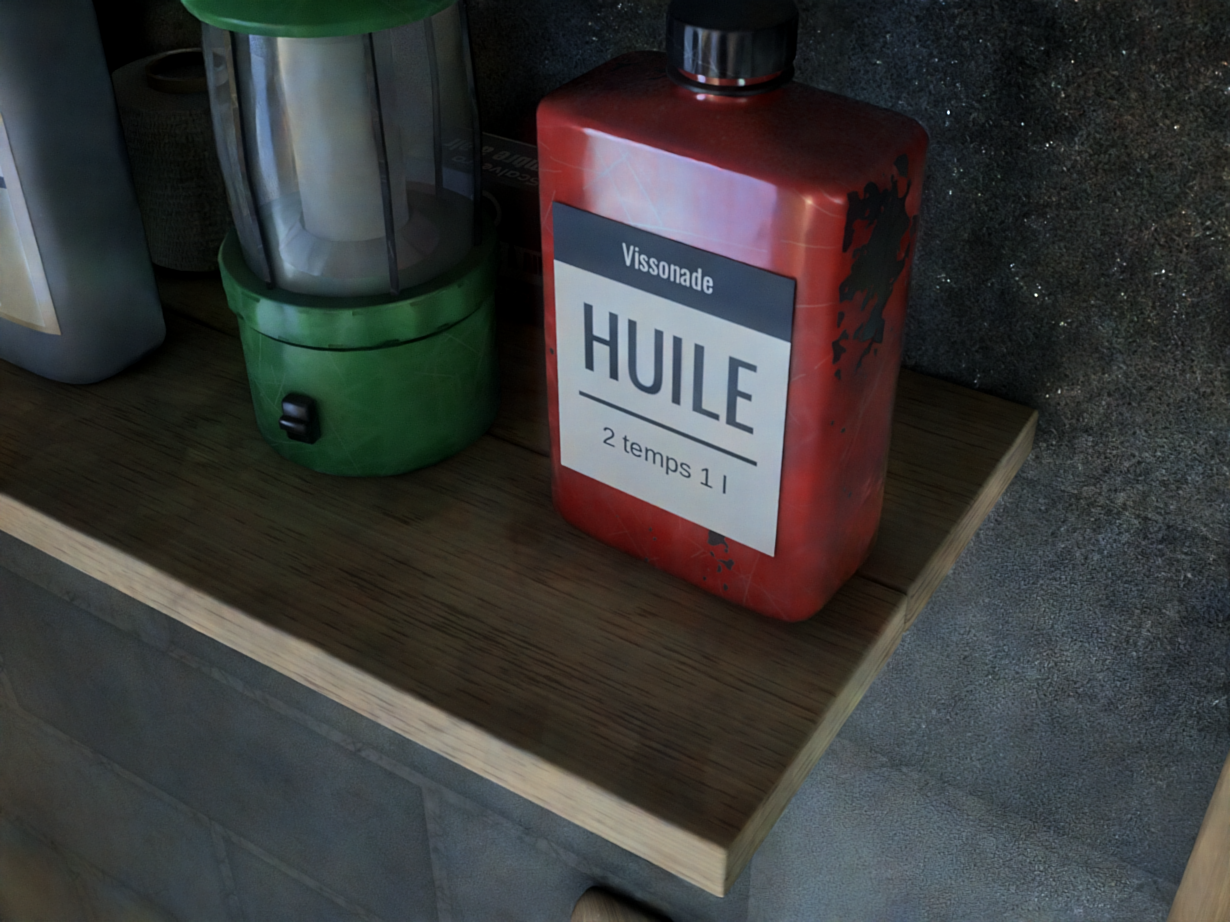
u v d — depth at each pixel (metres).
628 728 0.449
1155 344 0.546
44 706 1.321
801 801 0.799
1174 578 0.594
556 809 0.447
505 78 0.652
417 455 0.548
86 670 1.230
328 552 0.517
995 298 0.573
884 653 0.493
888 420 0.470
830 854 0.809
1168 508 0.579
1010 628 0.655
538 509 0.535
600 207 0.434
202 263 0.663
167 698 1.171
